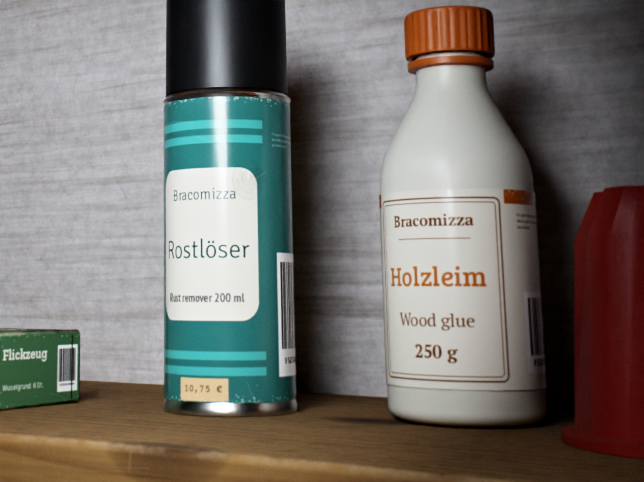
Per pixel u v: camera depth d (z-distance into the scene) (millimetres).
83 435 407
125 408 501
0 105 731
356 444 383
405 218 450
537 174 532
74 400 525
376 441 391
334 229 587
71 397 524
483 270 435
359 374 569
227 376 468
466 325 433
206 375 470
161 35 665
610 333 375
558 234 523
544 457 357
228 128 484
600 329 379
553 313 520
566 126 527
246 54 491
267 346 474
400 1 582
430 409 434
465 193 440
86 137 687
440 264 438
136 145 665
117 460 385
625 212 382
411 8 578
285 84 505
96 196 677
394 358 449
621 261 378
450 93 460
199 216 481
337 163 590
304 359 587
